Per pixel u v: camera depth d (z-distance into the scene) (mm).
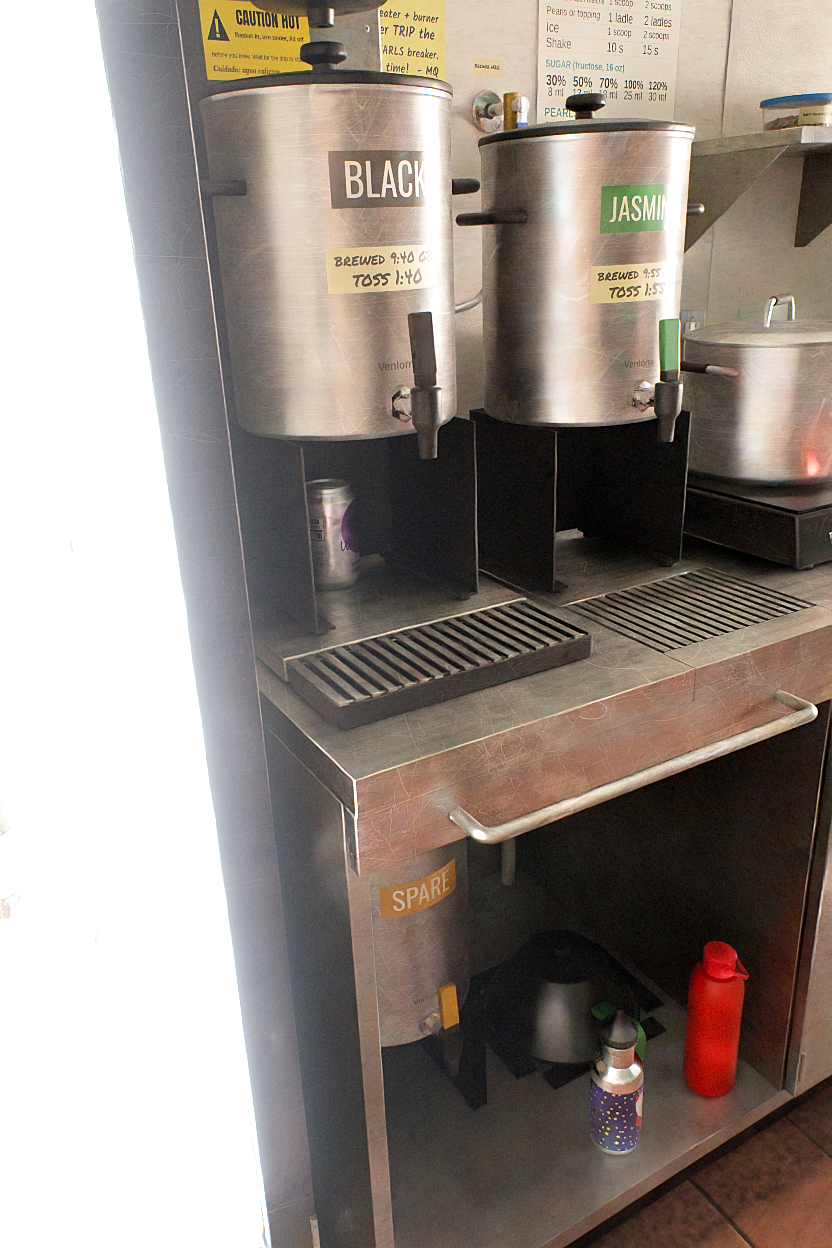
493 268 1113
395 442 1170
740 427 1284
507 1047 1486
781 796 1266
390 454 1188
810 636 1050
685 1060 1405
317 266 877
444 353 968
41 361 708
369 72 826
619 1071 1267
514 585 1219
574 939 1556
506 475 1213
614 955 1670
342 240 869
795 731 1220
